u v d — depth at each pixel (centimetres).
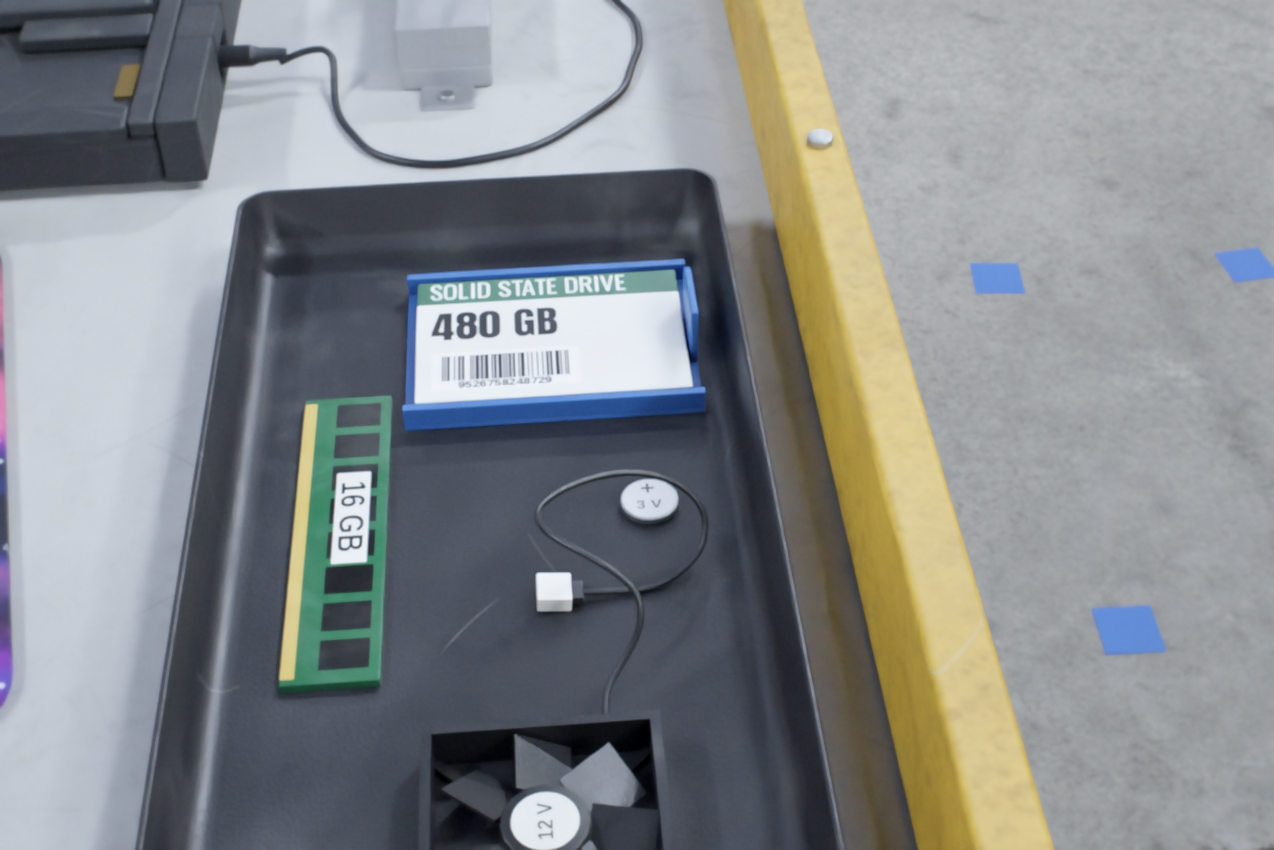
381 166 76.9
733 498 60.7
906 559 50.2
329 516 59.8
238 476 61.6
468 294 67.9
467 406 63.0
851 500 58.1
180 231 73.4
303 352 66.8
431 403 63.1
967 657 47.5
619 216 72.0
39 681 55.5
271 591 57.8
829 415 61.6
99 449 63.5
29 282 71.0
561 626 56.5
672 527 59.7
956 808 44.8
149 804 48.5
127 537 60.2
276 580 58.1
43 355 67.5
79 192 75.7
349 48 84.4
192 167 74.8
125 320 69.1
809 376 66.1
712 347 66.6
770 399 65.2
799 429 63.9
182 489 61.9
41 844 51.0
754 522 59.2
